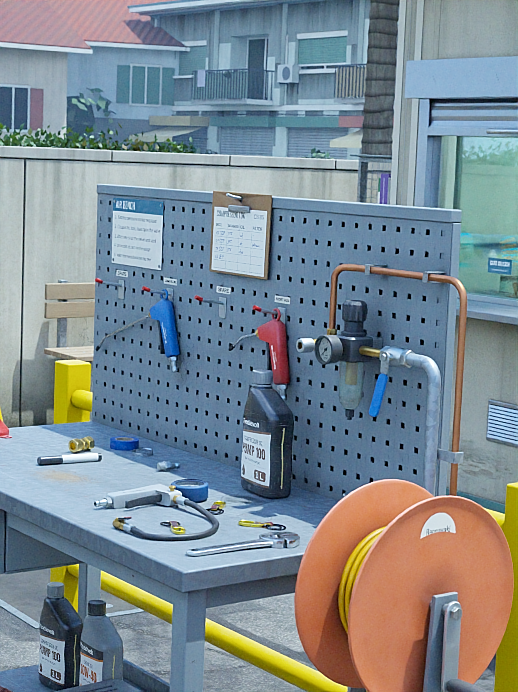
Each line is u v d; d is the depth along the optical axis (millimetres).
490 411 6009
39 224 7989
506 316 5514
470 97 5821
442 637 2213
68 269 8127
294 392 2891
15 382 8023
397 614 2184
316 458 2845
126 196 3359
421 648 2222
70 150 8037
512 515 2571
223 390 3084
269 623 4849
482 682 4373
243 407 3030
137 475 2951
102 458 3101
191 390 3180
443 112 6058
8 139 10772
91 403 3745
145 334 3319
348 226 2739
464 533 2249
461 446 6166
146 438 3335
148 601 3572
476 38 5995
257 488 2805
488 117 5858
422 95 6013
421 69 6012
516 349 5892
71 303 8033
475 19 5995
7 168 7838
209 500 2761
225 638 3317
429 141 6201
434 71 5951
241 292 3018
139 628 4745
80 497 2744
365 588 2145
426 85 5992
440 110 6072
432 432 2494
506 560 2310
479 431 6077
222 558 2366
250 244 2969
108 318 3445
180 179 8479
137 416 3361
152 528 2538
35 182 7944
